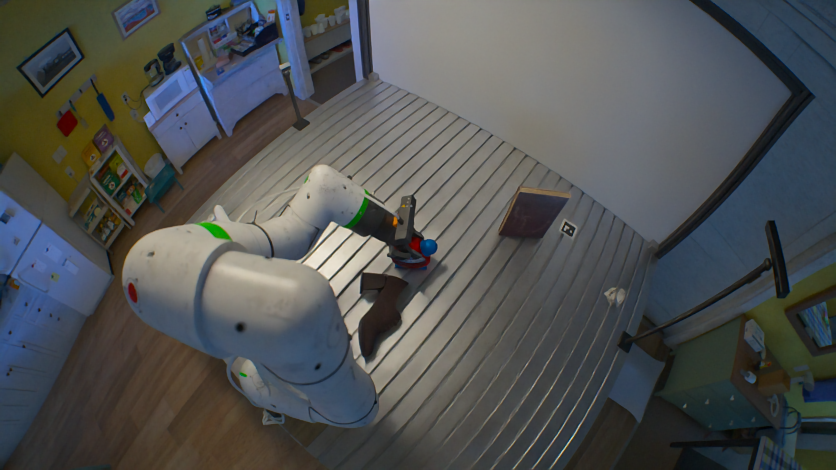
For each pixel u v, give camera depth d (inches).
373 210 27.97
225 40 75.52
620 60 25.30
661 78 22.71
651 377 56.61
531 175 44.85
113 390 47.33
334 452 26.19
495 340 33.18
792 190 17.96
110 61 41.98
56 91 27.61
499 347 32.78
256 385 20.14
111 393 46.47
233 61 74.49
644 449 49.56
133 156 73.24
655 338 66.06
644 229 39.21
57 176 39.97
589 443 53.47
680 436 48.75
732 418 32.85
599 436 54.09
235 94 88.26
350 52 125.44
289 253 22.50
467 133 48.52
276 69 96.54
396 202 41.56
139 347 57.67
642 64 23.45
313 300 9.08
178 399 53.13
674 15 15.58
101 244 63.62
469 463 26.12
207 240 10.01
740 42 10.90
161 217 80.00
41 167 32.04
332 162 44.90
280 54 92.98
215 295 8.64
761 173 23.16
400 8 39.18
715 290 44.28
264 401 20.06
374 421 28.38
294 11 74.84
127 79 53.18
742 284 13.76
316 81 113.15
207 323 8.55
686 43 16.88
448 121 49.77
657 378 57.87
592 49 26.92
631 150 32.80
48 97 25.77
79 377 43.89
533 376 31.05
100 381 46.94
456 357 32.20
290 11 73.33
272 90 101.79
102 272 58.54
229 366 13.38
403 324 33.87
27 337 26.65
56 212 38.07
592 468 49.57
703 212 27.27
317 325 9.01
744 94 14.17
